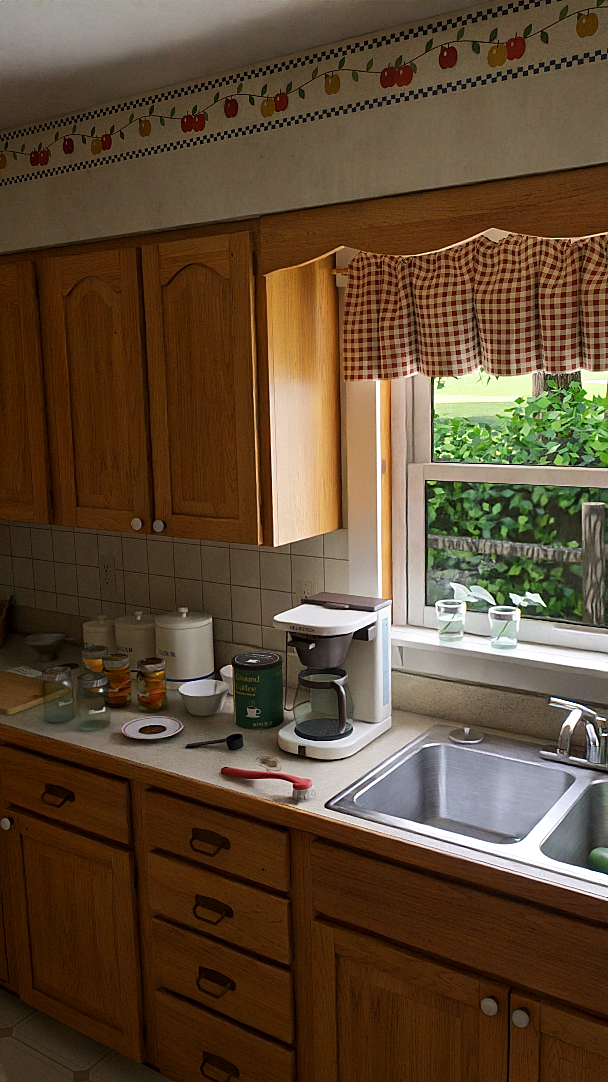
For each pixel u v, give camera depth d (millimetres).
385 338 2197
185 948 2142
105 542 2958
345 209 1935
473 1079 1756
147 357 2302
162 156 2165
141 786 2172
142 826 2193
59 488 2588
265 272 2071
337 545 2463
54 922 2411
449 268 2106
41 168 2390
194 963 2133
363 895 1830
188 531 2314
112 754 2173
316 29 1806
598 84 1607
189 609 2798
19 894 2477
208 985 2118
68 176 2342
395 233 1880
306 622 2090
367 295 2225
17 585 3239
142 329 2310
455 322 2102
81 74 2034
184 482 2298
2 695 2552
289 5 1687
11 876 2485
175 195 2161
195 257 2170
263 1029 2040
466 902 1699
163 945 2183
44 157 2378
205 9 1696
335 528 2420
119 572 2943
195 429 2252
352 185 1901
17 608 3235
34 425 2574
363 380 2266
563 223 1691
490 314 2059
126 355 2340
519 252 2012
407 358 2205
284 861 1931
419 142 1806
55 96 2184
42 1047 2518
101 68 1999
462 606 2271
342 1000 1908
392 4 1694
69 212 2360
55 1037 2556
